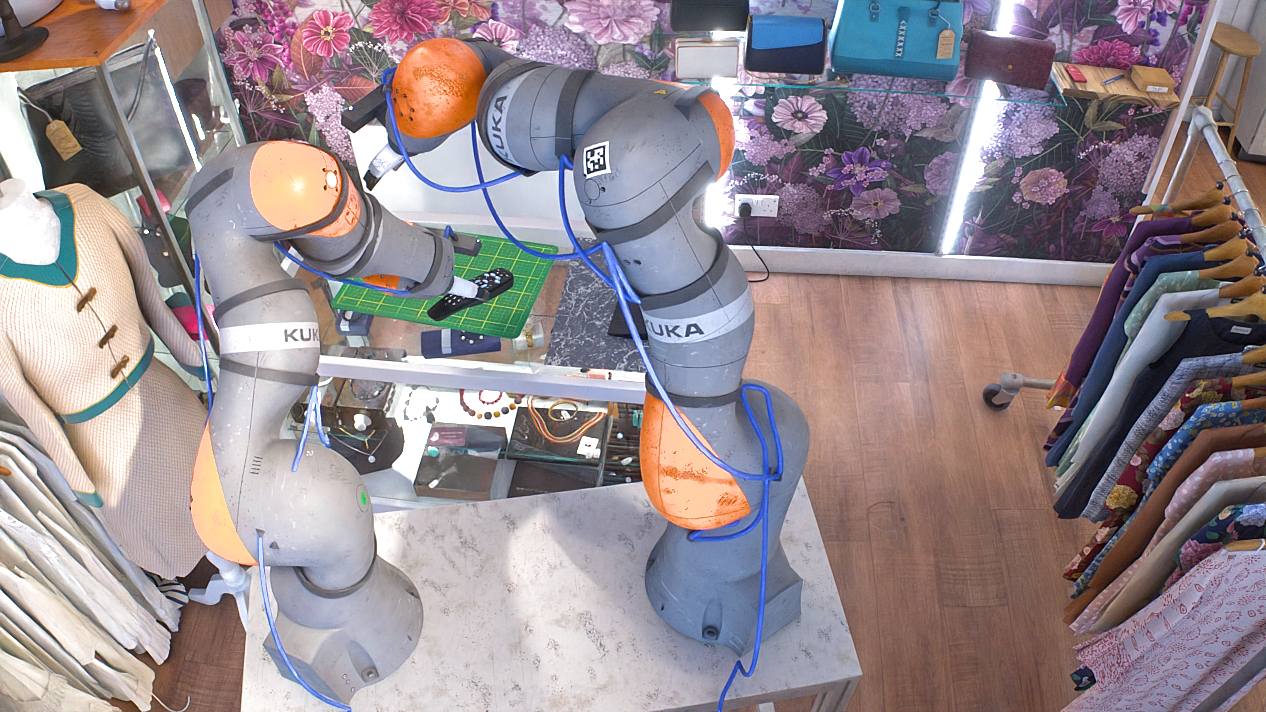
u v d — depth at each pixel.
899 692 2.259
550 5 2.641
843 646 1.406
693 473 1.133
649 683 1.373
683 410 1.116
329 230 1.206
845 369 3.030
